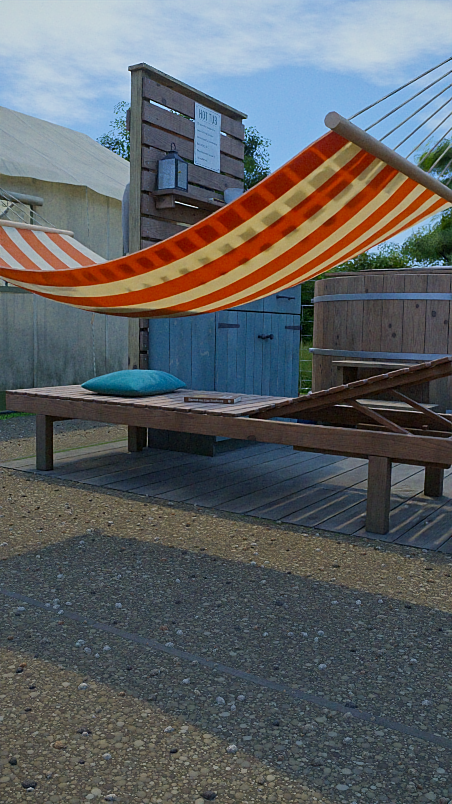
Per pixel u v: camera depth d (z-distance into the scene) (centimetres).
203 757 95.5
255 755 96.2
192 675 118.7
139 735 100.4
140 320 334.5
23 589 155.9
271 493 252.0
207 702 110.1
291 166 118.4
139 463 302.6
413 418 254.8
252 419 224.8
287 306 368.2
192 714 106.4
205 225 130.9
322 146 115.4
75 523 209.8
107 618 141.5
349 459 321.8
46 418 280.3
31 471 280.9
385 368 418.3
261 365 349.8
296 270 158.7
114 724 103.1
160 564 175.0
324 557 182.9
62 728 101.6
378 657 126.5
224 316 318.1
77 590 156.3
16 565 171.6
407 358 410.3
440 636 135.6
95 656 124.3
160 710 107.4
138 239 330.6
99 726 102.5
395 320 412.4
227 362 323.3
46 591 155.2
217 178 377.3
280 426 218.9
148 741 99.0
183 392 299.1
